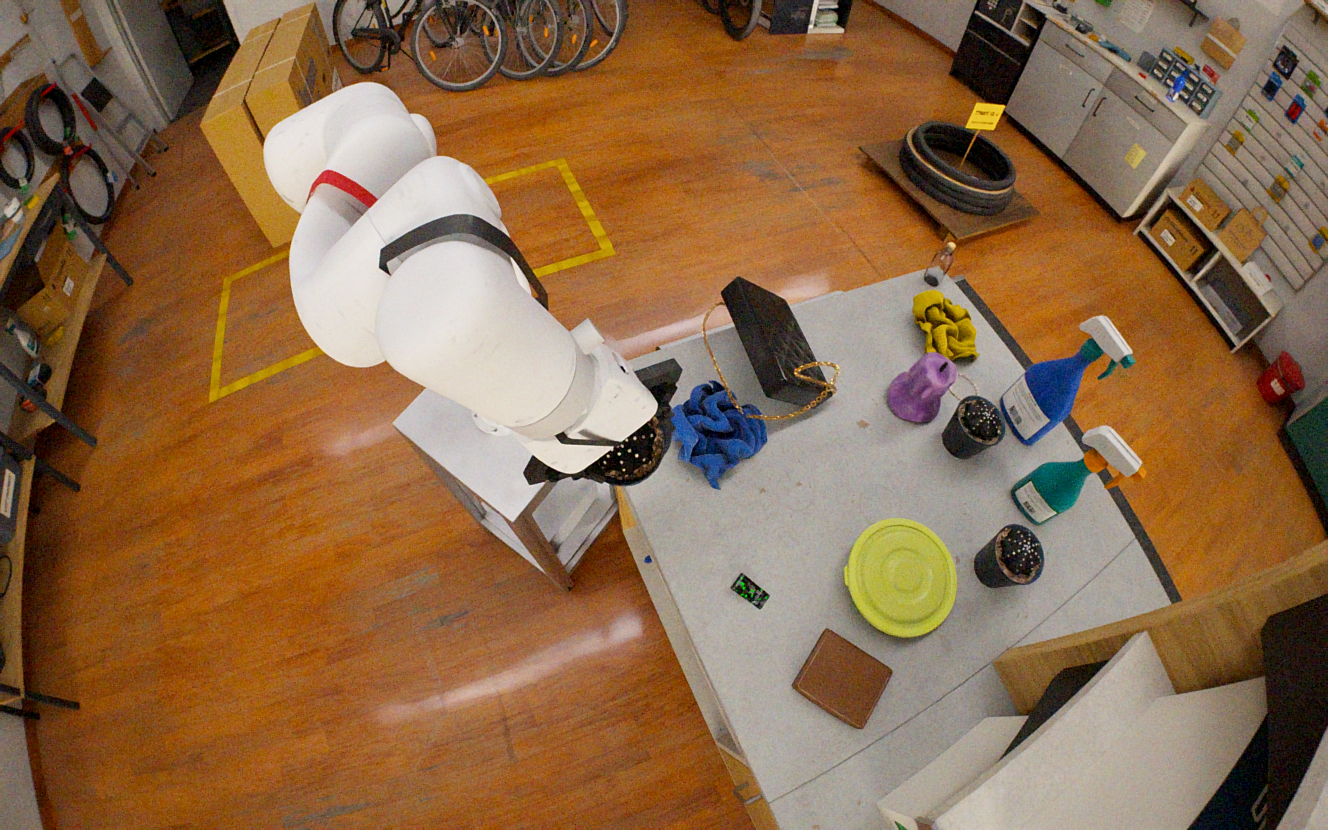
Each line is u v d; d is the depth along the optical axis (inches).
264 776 45.59
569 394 12.49
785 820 21.56
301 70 72.81
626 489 29.59
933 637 26.06
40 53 45.75
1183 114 75.23
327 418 69.05
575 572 61.11
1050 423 29.36
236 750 46.42
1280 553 63.81
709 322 79.95
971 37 121.61
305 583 57.66
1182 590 61.15
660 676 55.88
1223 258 89.82
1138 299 92.37
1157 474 71.10
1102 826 9.49
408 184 10.08
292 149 14.26
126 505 59.47
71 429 57.74
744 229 90.85
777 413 32.35
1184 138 80.07
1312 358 72.15
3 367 41.59
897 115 118.02
